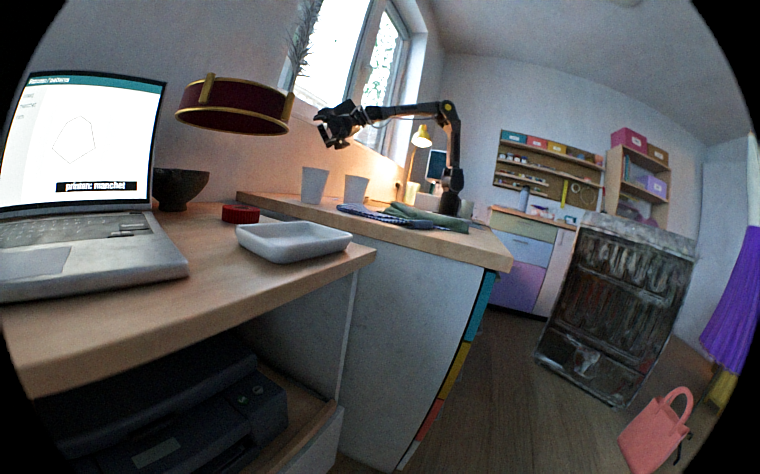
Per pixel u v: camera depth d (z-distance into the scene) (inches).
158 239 6.05
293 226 12.53
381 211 22.32
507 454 20.36
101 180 6.19
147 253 4.85
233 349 11.28
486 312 70.96
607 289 32.01
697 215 39.70
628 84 47.57
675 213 48.79
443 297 14.81
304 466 10.90
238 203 22.60
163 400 5.82
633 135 49.16
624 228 29.80
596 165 63.99
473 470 18.51
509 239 68.10
